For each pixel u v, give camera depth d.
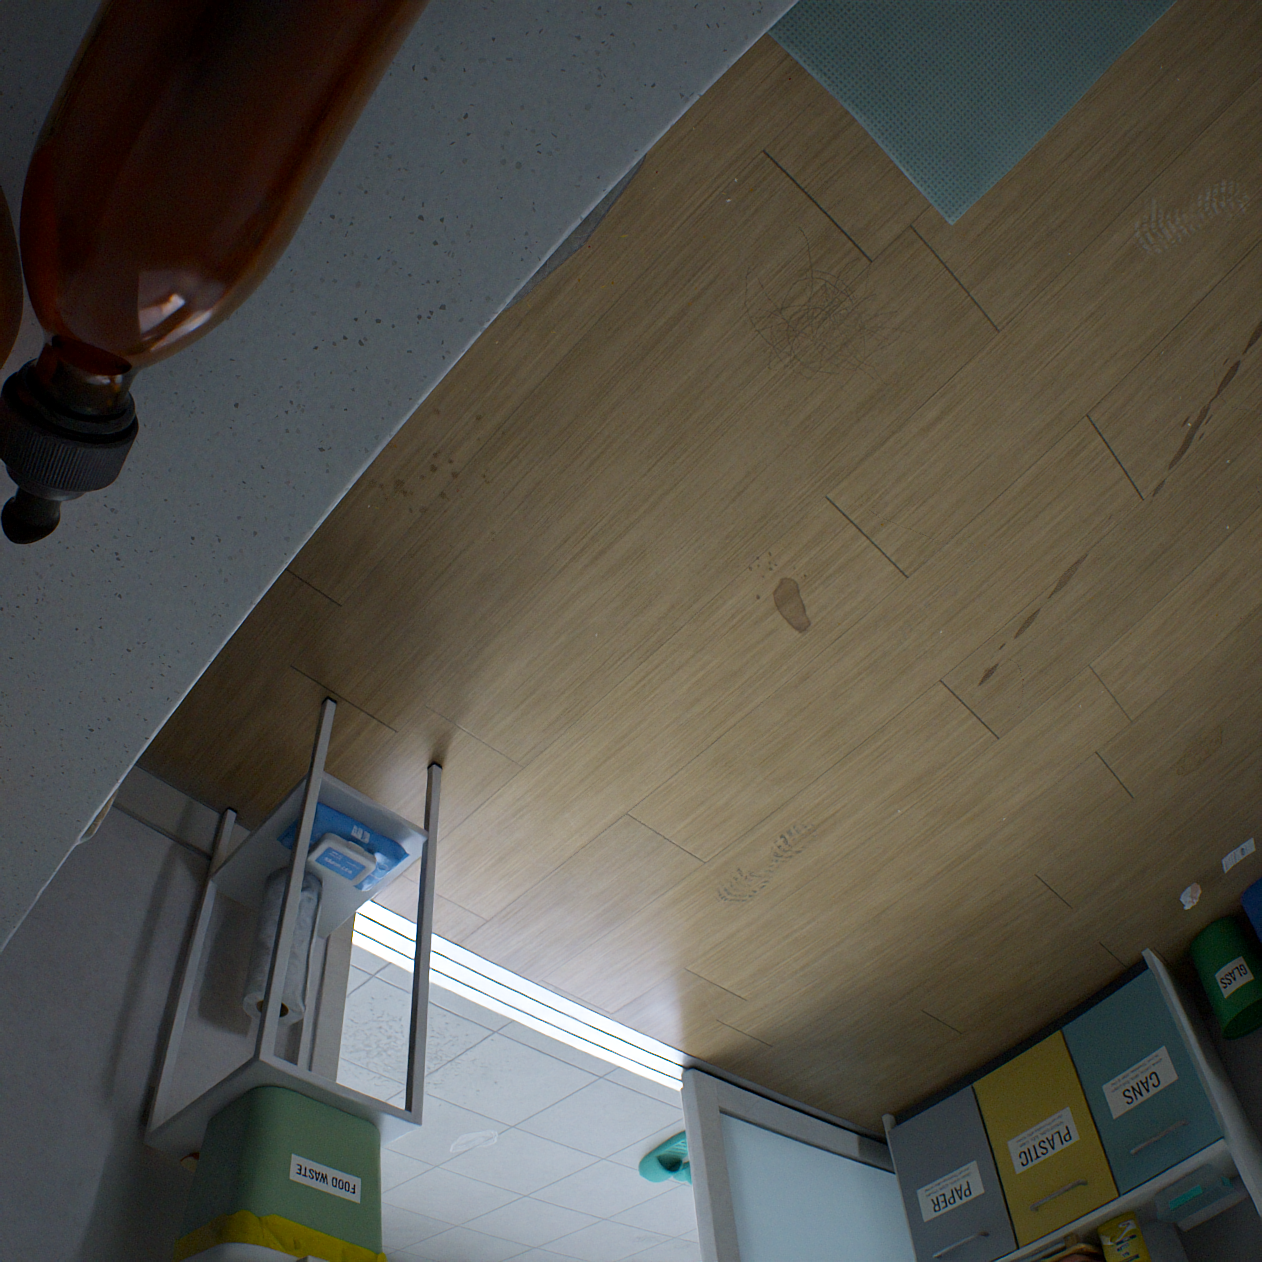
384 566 1.314
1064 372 1.145
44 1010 1.137
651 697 1.446
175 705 0.336
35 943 1.193
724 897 1.708
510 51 0.219
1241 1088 1.784
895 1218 2.154
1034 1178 1.786
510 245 0.249
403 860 1.409
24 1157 0.978
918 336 1.127
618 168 0.237
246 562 0.304
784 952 1.810
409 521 1.275
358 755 1.505
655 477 1.243
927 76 0.934
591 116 0.229
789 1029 1.972
